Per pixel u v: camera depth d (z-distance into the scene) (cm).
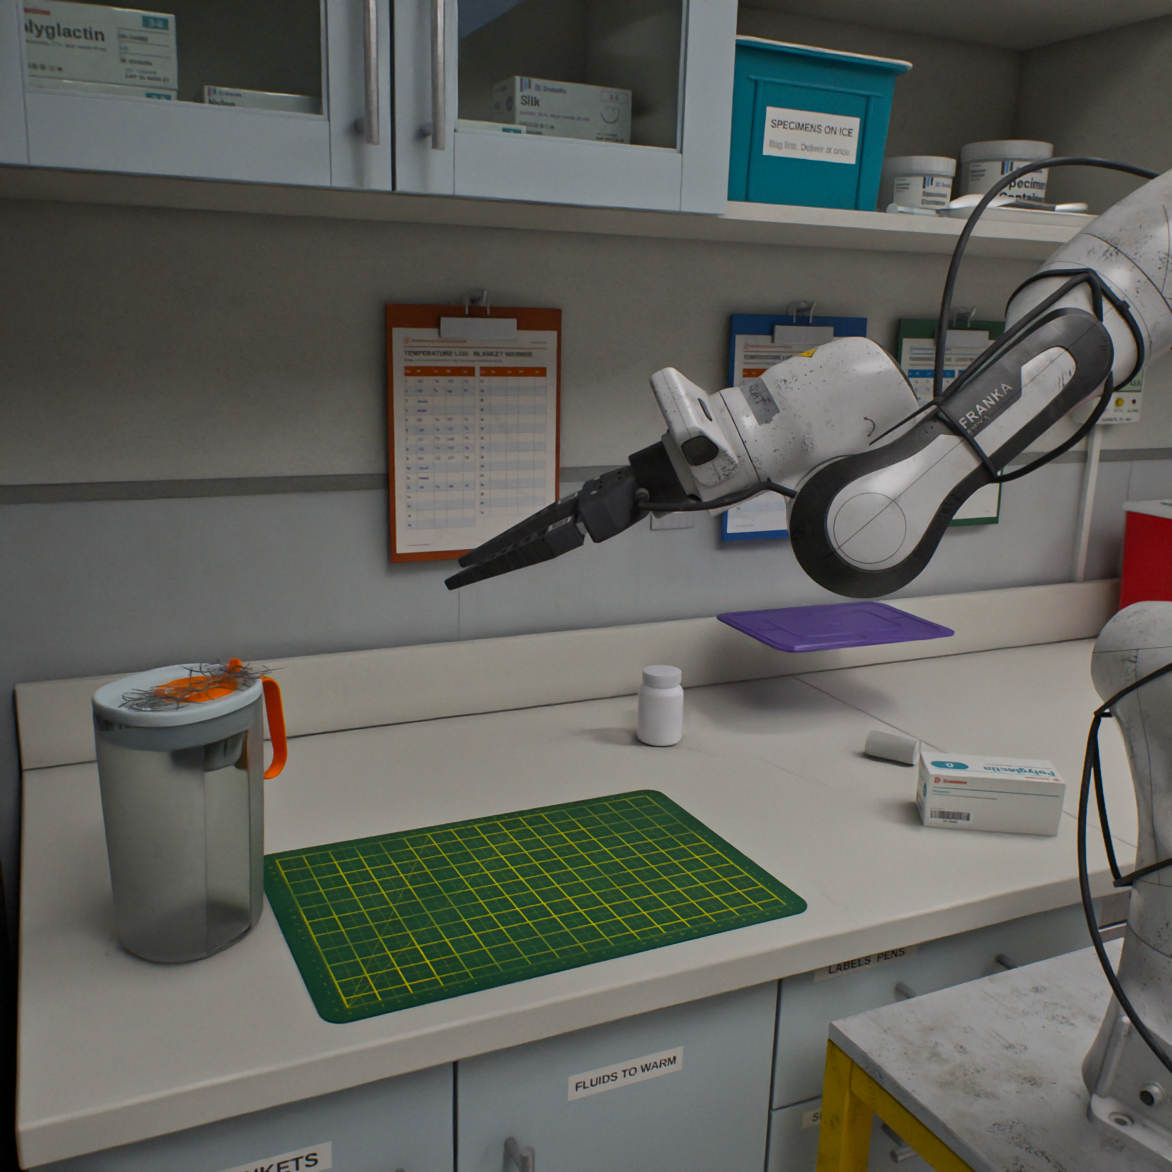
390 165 104.3
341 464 142.9
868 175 136.8
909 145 165.5
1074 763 143.6
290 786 130.1
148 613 137.2
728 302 160.5
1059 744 150.0
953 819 123.7
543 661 157.4
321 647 147.0
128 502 133.4
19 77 90.9
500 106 126.6
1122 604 194.2
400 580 149.4
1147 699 86.0
